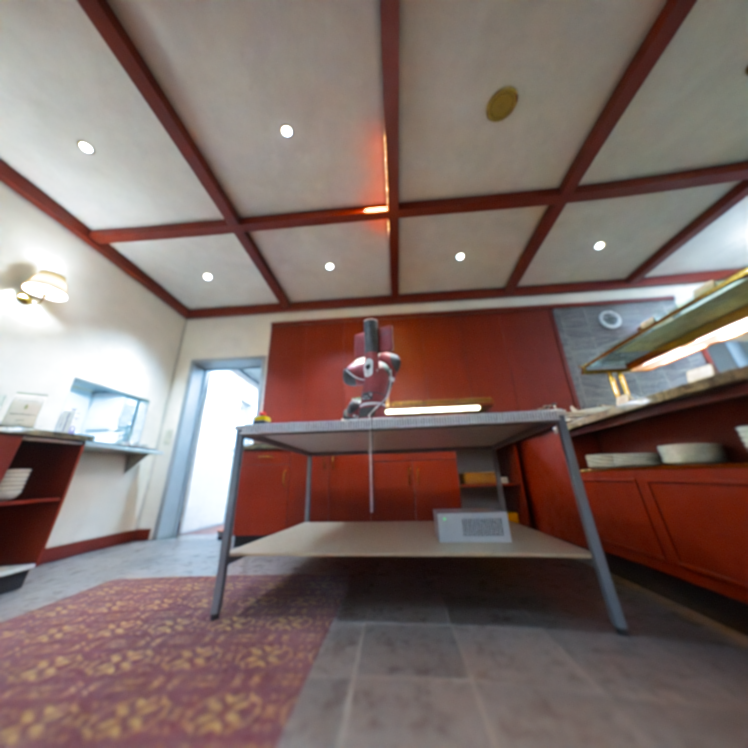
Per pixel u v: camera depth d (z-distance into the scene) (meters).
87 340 2.988
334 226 3.054
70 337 2.841
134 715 0.813
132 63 1.830
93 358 3.034
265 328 4.252
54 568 2.407
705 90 2.129
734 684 0.918
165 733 0.748
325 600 1.453
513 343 3.839
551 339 3.813
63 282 2.592
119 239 3.036
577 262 3.637
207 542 3.077
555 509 2.326
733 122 2.325
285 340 4.151
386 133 2.168
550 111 2.158
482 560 2.112
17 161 2.455
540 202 2.733
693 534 1.283
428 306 4.148
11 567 1.988
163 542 3.184
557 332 3.830
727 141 2.443
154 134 2.242
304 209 2.855
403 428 1.491
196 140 2.276
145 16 1.731
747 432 1.116
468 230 3.138
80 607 1.558
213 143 2.295
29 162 2.457
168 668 0.987
